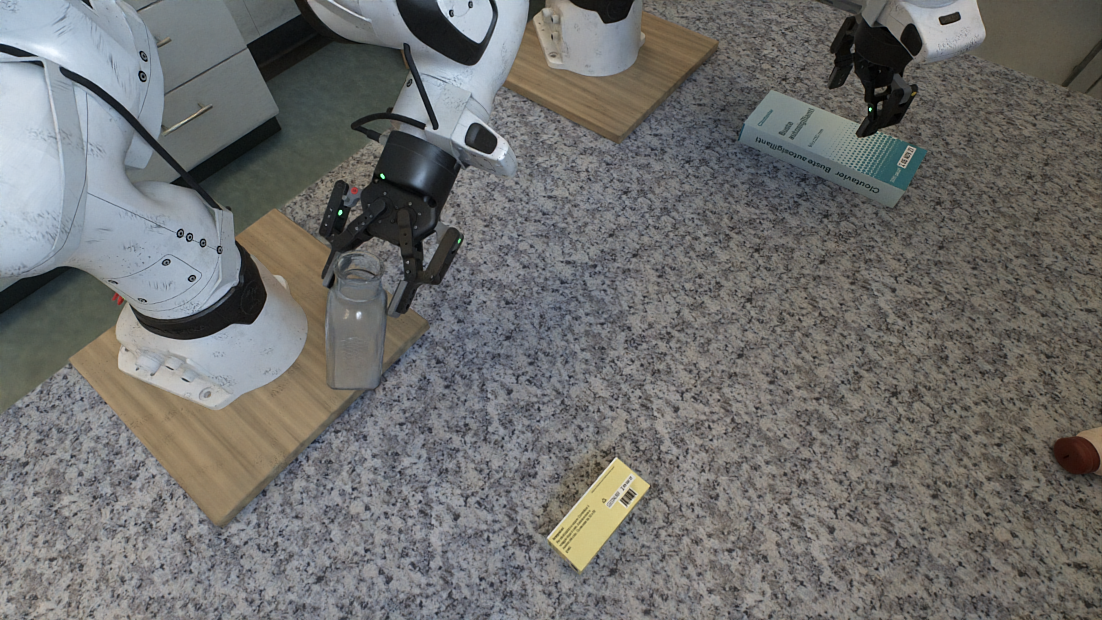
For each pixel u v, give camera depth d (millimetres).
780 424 637
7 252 348
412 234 539
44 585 565
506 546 575
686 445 626
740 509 589
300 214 823
